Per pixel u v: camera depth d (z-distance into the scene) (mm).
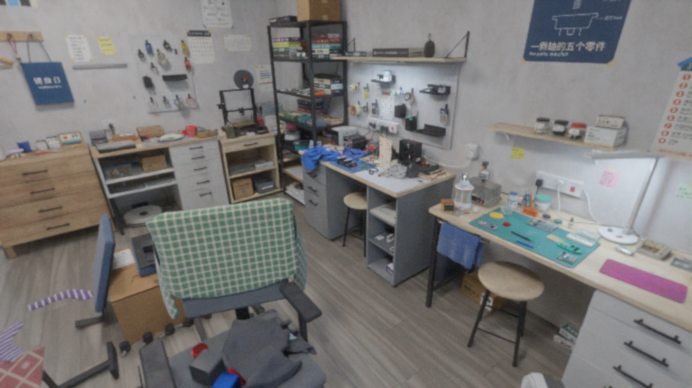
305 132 3614
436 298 2282
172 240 1254
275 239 1372
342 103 3241
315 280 2479
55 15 2765
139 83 3259
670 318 1126
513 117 1940
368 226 2437
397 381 1719
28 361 1858
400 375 1750
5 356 1886
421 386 1692
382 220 2510
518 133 1781
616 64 1505
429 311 2170
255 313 2178
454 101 2205
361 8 2705
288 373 1203
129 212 3391
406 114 2578
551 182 1830
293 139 3573
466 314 2141
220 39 3561
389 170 2370
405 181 2226
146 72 3247
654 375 1219
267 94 4065
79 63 2950
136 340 1971
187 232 1262
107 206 3077
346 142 2931
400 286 2402
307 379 1217
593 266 1377
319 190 2850
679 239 1484
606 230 1603
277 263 1406
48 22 2754
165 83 3371
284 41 3097
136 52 3150
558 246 1508
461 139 2261
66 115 3010
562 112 1729
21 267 2685
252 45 3776
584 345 1397
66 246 2966
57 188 2801
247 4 3608
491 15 1892
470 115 2160
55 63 2817
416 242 2361
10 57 2689
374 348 1910
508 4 1805
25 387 1713
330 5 2756
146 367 1059
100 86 3088
